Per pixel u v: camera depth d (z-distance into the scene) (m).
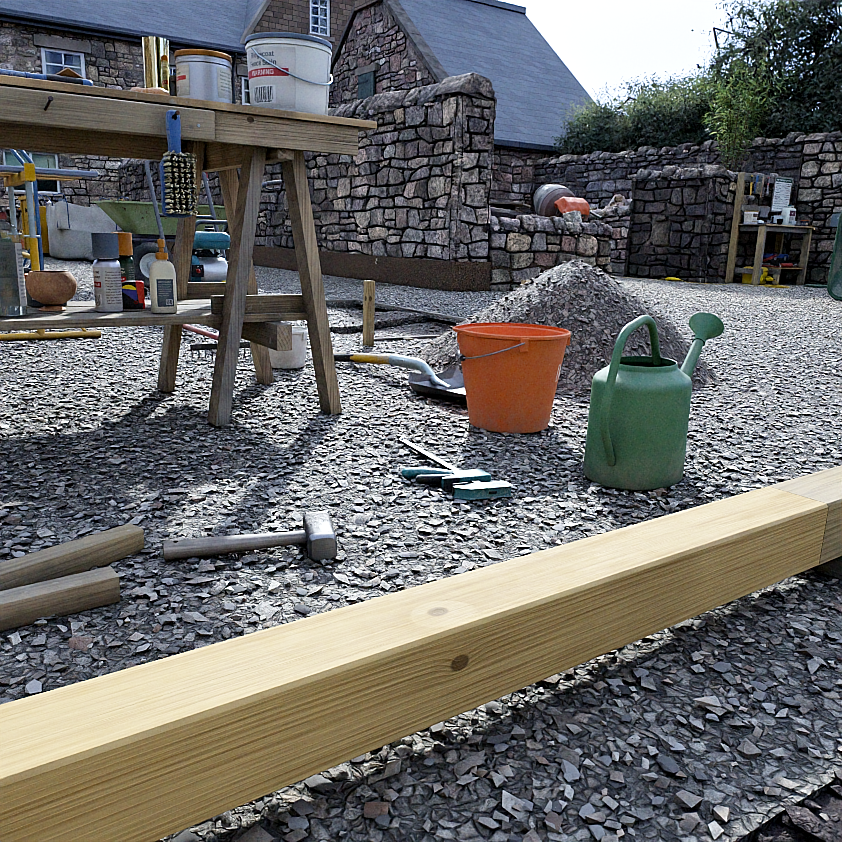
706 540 0.980
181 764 0.594
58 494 1.494
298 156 1.991
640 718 0.855
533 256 7.736
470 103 6.964
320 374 2.198
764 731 0.842
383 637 0.718
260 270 9.867
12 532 1.294
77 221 10.552
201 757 0.603
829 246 10.817
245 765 0.629
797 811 0.711
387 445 1.913
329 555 1.224
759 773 0.773
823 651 1.006
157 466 1.685
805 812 0.710
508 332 2.251
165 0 22.332
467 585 0.831
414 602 0.789
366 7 17.287
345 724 0.682
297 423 2.102
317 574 1.184
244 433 1.987
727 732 0.837
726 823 0.704
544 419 2.093
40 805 0.536
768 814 0.716
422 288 7.533
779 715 0.865
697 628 1.054
